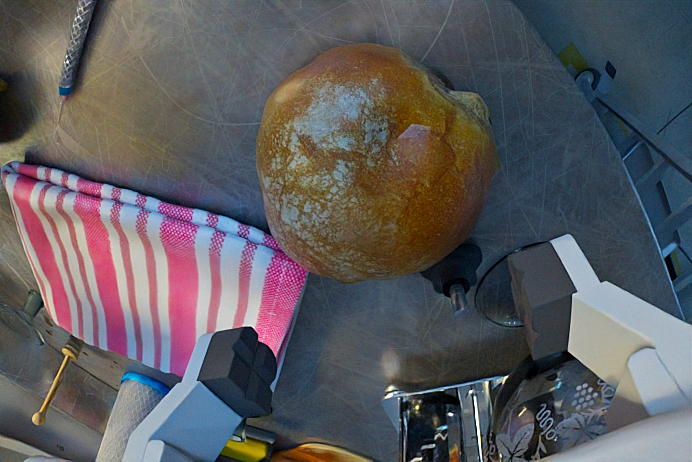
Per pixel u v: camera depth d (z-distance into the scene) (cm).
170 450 6.4
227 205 19.7
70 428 31.6
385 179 11.8
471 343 25.8
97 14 13.0
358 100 11.2
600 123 15.0
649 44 77.5
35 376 30.5
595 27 78.7
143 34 14.0
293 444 40.9
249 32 14.1
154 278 22.2
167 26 13.8
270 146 12.6
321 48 14.5
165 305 23.7
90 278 22.8
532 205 18.3
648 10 71.9
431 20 13.4
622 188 17.0
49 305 25.3
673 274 110.1
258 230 19.6
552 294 5.9
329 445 39.8
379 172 11.7
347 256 13.1
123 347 26.7
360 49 12.4
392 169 11.8
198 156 18.0
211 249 18.8
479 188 12.7
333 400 32.3
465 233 13.9
